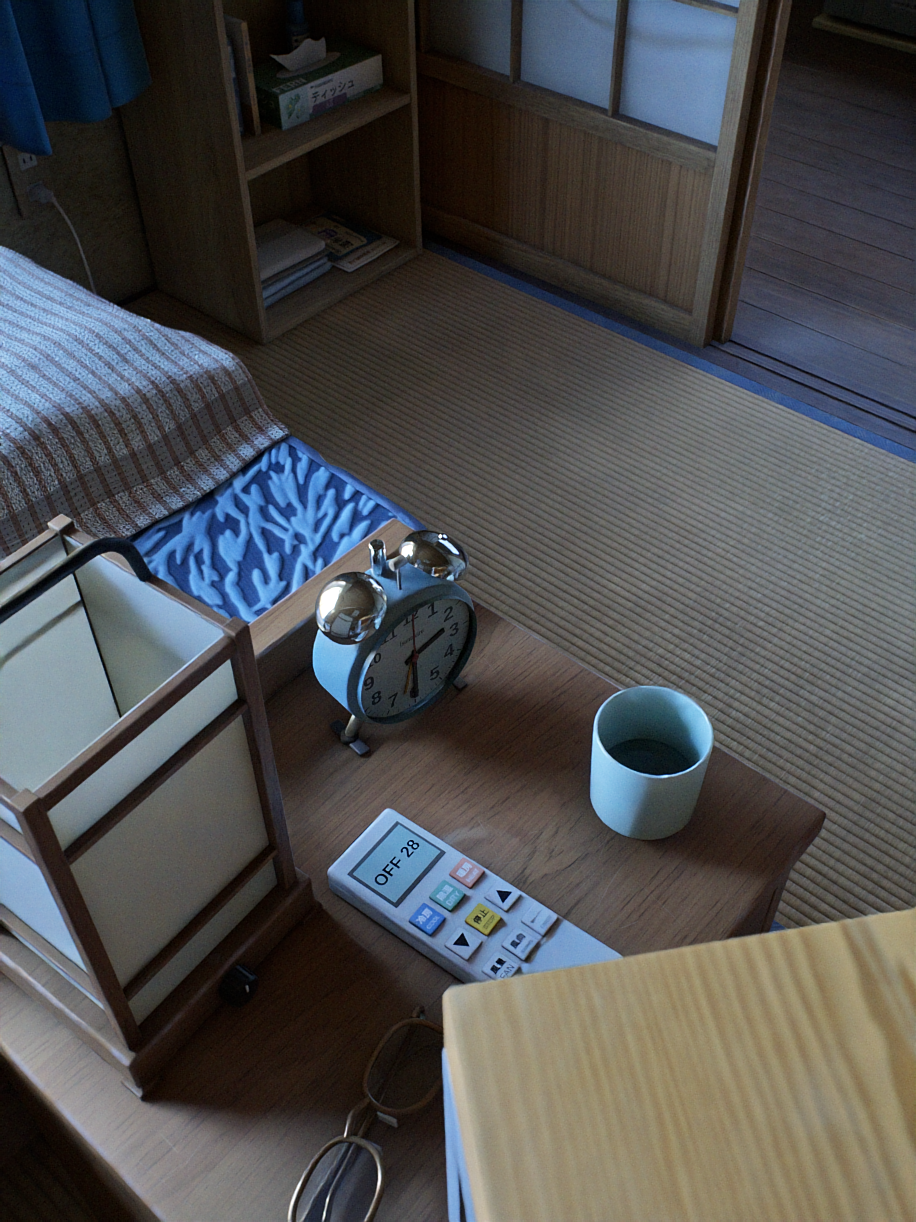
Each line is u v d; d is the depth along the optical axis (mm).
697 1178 289
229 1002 700
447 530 1923
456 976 728
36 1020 717
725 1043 312
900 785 1573
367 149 2437
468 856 792
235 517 1175
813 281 2430
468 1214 332
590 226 2296
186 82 2006
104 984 613
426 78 2365
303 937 753
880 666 1716
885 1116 299
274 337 2303
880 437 2077
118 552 581
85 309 1267
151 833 603
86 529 1153
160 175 2205
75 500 1156
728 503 1963
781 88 3064
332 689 809
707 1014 317
